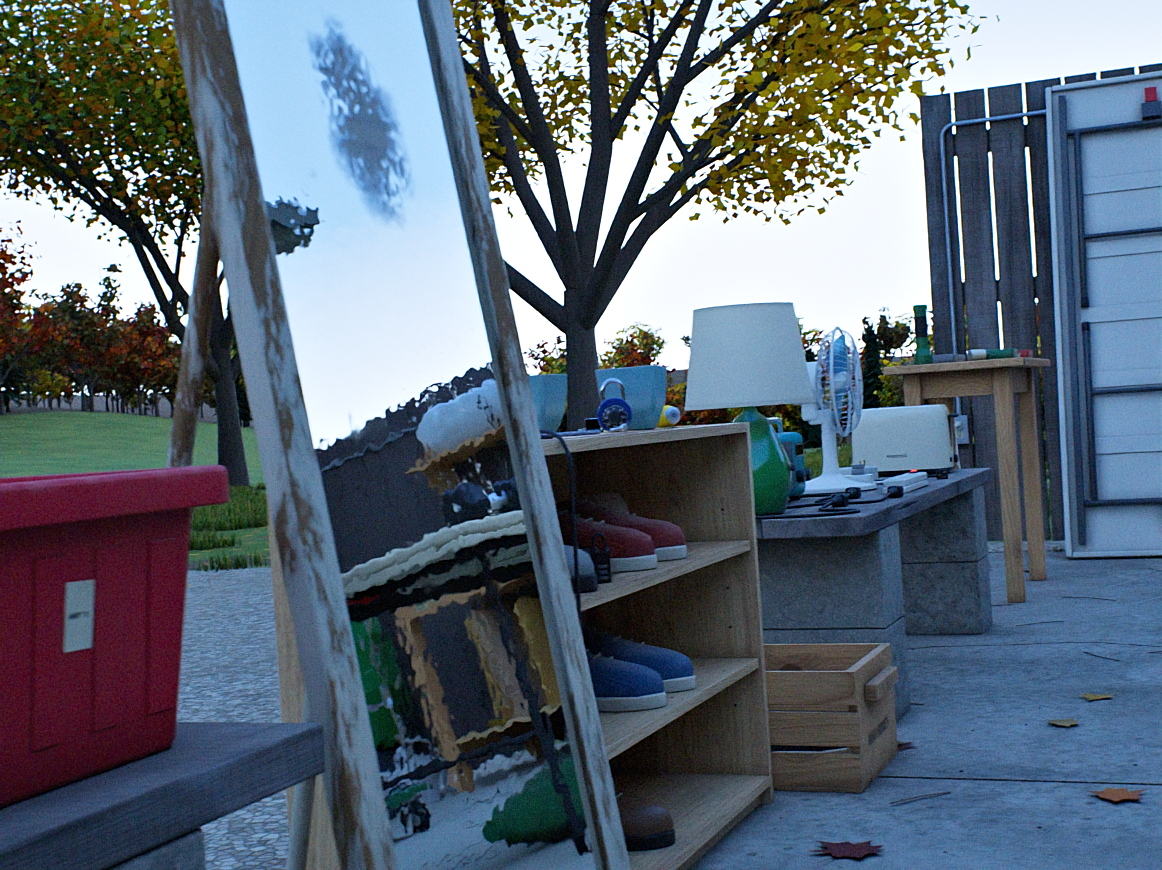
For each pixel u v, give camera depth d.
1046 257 6.245
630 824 2.184
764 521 3.034
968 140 6.344
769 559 3.188
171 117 31.729
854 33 20.491
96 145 30.753
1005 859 2.191
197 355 1.415
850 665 2.901
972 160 6.341
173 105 31.775
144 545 1.095
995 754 2.824
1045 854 2.203
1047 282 6.247
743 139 19.681
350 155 1.462
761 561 3.194
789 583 3.174
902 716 3.198
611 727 2.076
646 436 2.127
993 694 3.382
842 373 3.814
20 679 0.988
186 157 31.614
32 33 31.880
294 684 1.844
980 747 2.887
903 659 3.239
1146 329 5.920
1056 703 3.244
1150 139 6.014
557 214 20.979
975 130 6.333
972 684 3.513
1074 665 3.672
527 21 20.282
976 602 4.230
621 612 2.660
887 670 2.779
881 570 3.104
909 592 4.296
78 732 1.040
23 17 30.972
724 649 2.594
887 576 3.144
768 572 3.189
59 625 1.017
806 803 2.562
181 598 1.137
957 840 2.297
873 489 3.819
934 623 4.273
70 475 1.202
